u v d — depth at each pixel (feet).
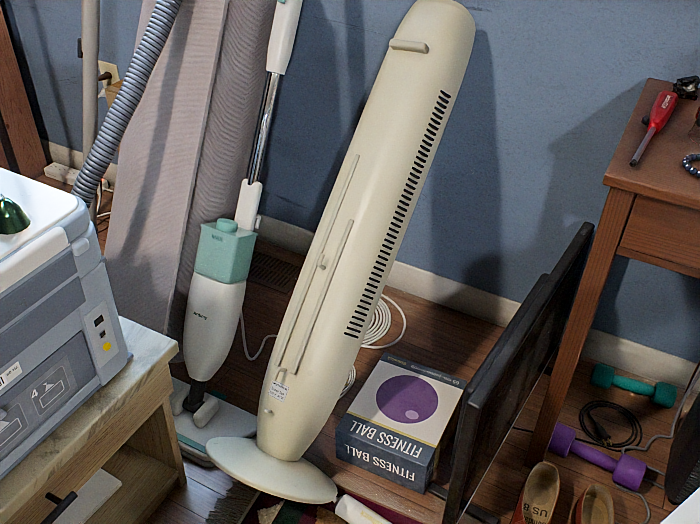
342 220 4.068
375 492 4.461
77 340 3.047
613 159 3.277
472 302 5.744
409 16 4.224
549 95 4.486
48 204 2.838
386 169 4.031
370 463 4.505
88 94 5.202
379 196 4.019
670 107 3.594
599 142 4.502
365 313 4.131
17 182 2.964
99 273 3.028
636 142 3.419
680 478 4.253
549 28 4.249
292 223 6.320
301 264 6.284
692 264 3.262
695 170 3.156
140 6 5.738
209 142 4.455
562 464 4.674
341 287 3.995
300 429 4.033
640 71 4.135
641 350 5.221
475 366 5.367
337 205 4.098
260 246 6.507
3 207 2.630
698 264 3.247
